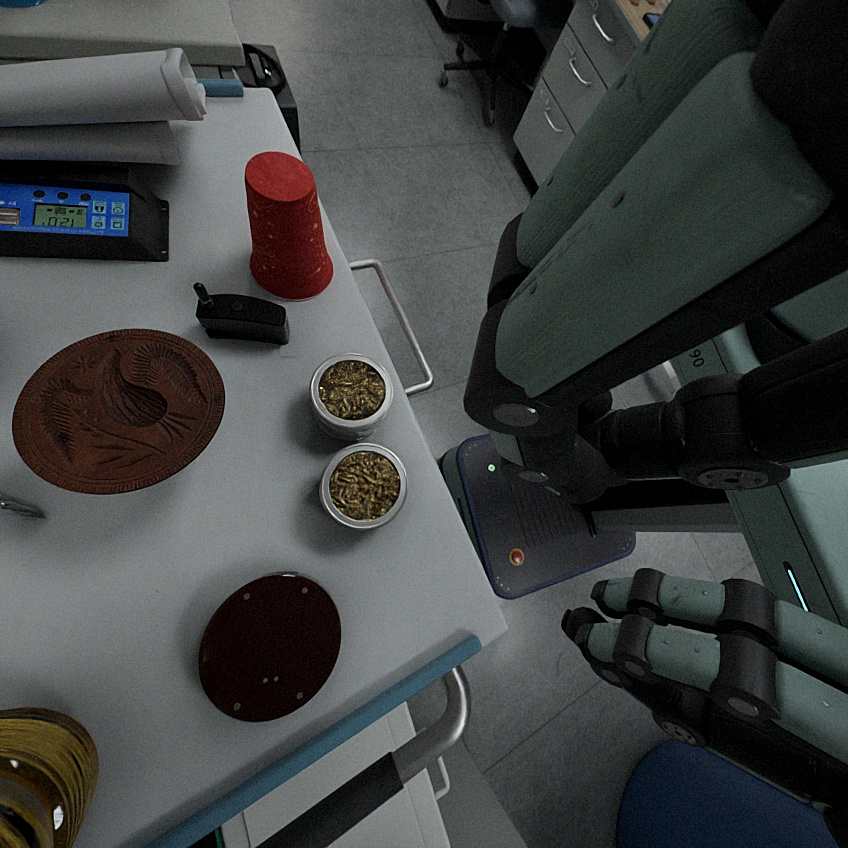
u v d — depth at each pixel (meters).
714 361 0.463
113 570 0.274
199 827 0.240
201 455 0.311
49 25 0.460
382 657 0.306
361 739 0.650
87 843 0.232
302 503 0.323
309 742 0.272
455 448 1.202
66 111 0.275
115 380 0.234
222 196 0.385
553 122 1.654
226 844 0.570
